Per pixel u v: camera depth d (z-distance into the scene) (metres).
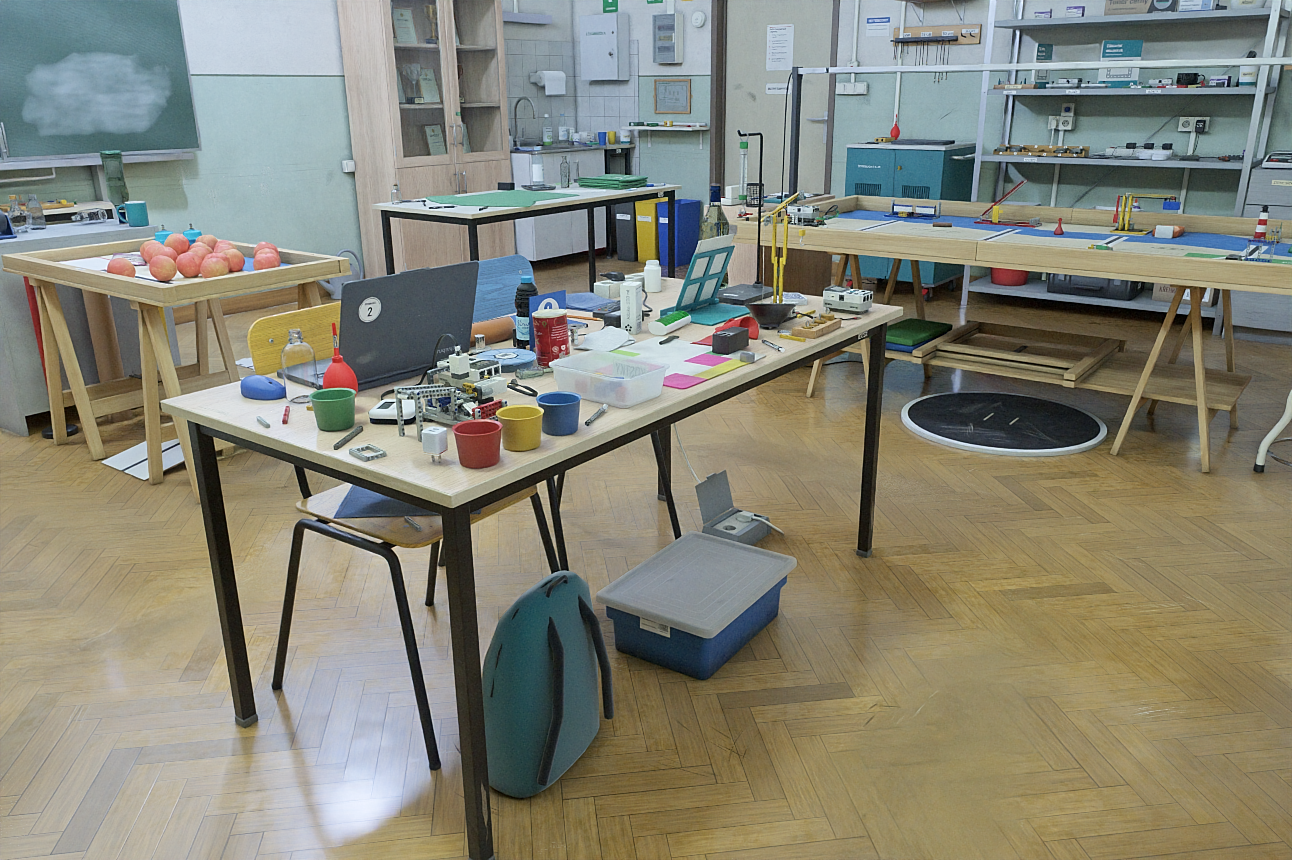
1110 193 5.938
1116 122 5.821
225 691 2.270
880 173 6.148
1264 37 5.291
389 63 6.105
